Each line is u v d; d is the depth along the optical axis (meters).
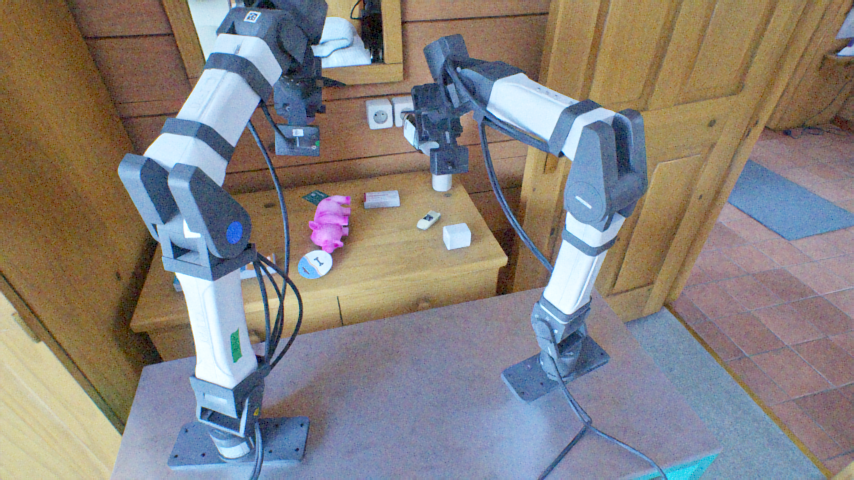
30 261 0.658
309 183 1.272
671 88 1.255
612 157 0.524
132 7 0.929
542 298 0.710
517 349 0.842
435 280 1.009
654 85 1.235
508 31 1.159
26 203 0.670
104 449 0.837
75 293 0.752
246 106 0.523
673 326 1.968
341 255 1.011
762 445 1.550
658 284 1.877
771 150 3.311
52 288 0.697
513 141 1.365
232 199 0.500
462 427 0.719
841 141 3.427
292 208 1.162
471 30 1.133
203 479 0.656
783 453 1.529
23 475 0.823
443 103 0.717
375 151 1.265
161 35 0.972
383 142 1.255
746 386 1.730
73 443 0.816
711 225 1.814
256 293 0.915
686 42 1.179
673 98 1.280
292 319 0.967
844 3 3.020
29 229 0.667
